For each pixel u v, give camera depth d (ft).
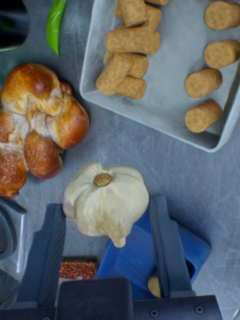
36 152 1.568
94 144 1.678
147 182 1.600
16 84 1.552
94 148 1.685
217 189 1.447
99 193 0.855
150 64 1.410
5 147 1.685
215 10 1.090
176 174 1.517
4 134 1.628
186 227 1.574
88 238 1.889
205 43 1.282
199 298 0.606
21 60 1.736
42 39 1.637
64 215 0.948
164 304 0.602
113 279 0.561
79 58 1.572
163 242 0.773
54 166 1.630
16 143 1.667
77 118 1.556
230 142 1.361
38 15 1.606
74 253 1.978
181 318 0.578
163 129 1.323
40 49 1.660
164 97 1.424
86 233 0.874
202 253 1.470
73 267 1.961
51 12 1.526
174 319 0.577
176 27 1.315
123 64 1.305
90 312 0.514
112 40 1.285
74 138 1.587
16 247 2.161
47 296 0.704
